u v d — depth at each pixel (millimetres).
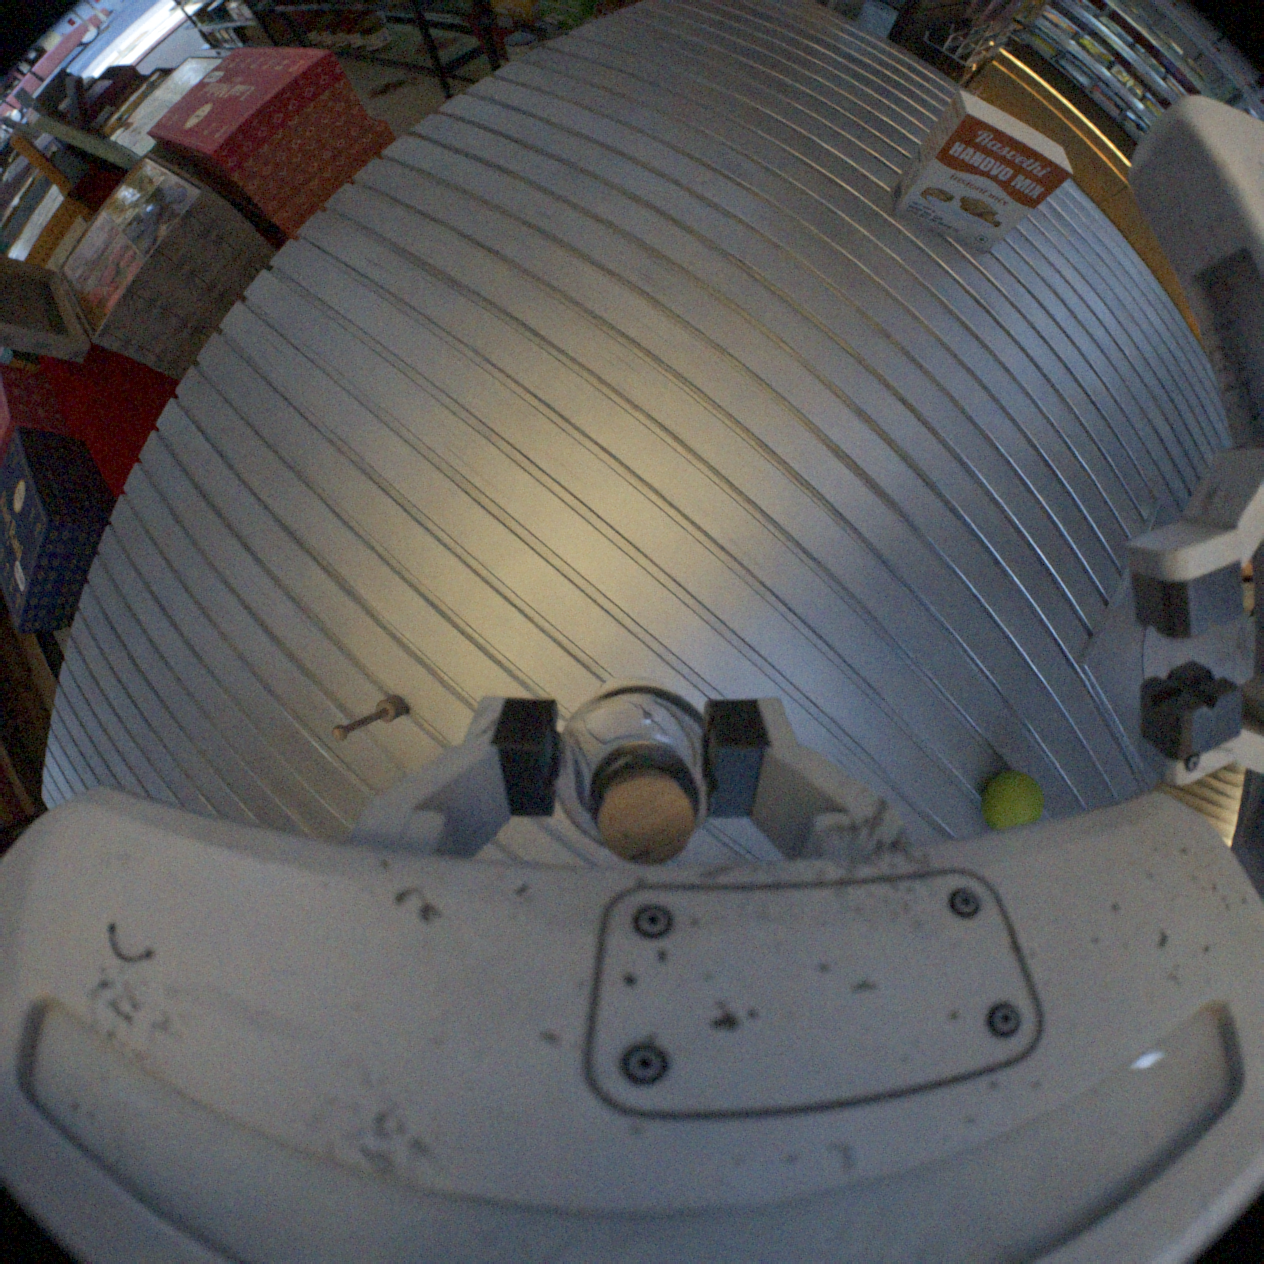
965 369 430
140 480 422
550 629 453
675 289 416
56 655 1298
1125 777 461
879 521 434
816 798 77
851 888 50
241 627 438
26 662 1184
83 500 515
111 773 455
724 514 434
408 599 438
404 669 443
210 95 258
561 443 428
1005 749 454
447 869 53
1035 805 392
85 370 528
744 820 456
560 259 412
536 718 93
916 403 425
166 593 434
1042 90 842
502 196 404
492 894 50
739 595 439
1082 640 445
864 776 454
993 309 414
